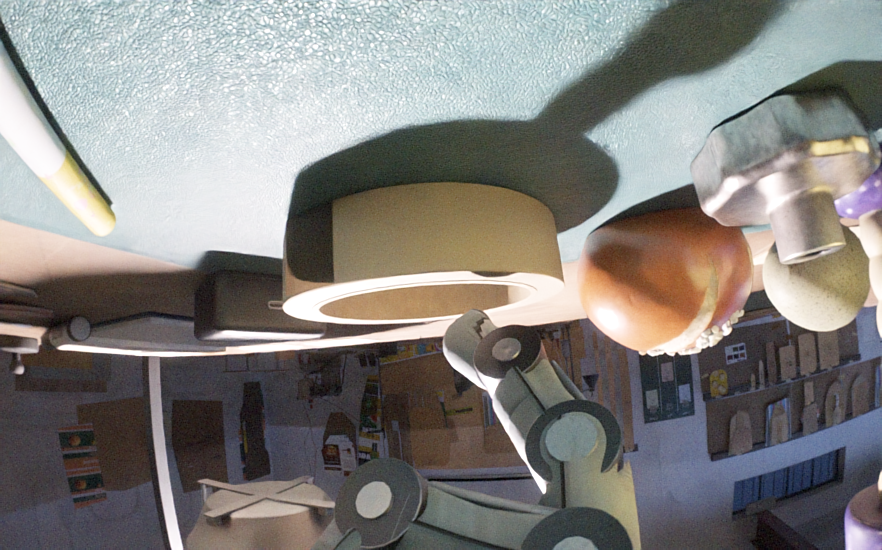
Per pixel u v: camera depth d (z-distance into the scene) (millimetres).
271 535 407
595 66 57
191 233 114
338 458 3638
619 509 51
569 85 62
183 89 52
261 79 55
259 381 3979
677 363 2821
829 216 59
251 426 3704
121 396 2378
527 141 82
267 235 125
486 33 50
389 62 55
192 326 285
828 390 2191
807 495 2134
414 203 97
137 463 2355
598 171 97
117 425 2273
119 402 2343
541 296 145
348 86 60
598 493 53
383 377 3636
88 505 1813
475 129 77
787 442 2319
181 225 107
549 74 59
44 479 1559
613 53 53
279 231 123
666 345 135
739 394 2586
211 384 3340
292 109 64
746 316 2045
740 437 2457
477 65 57
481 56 55
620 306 131
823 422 2196
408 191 98
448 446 3316
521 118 73
